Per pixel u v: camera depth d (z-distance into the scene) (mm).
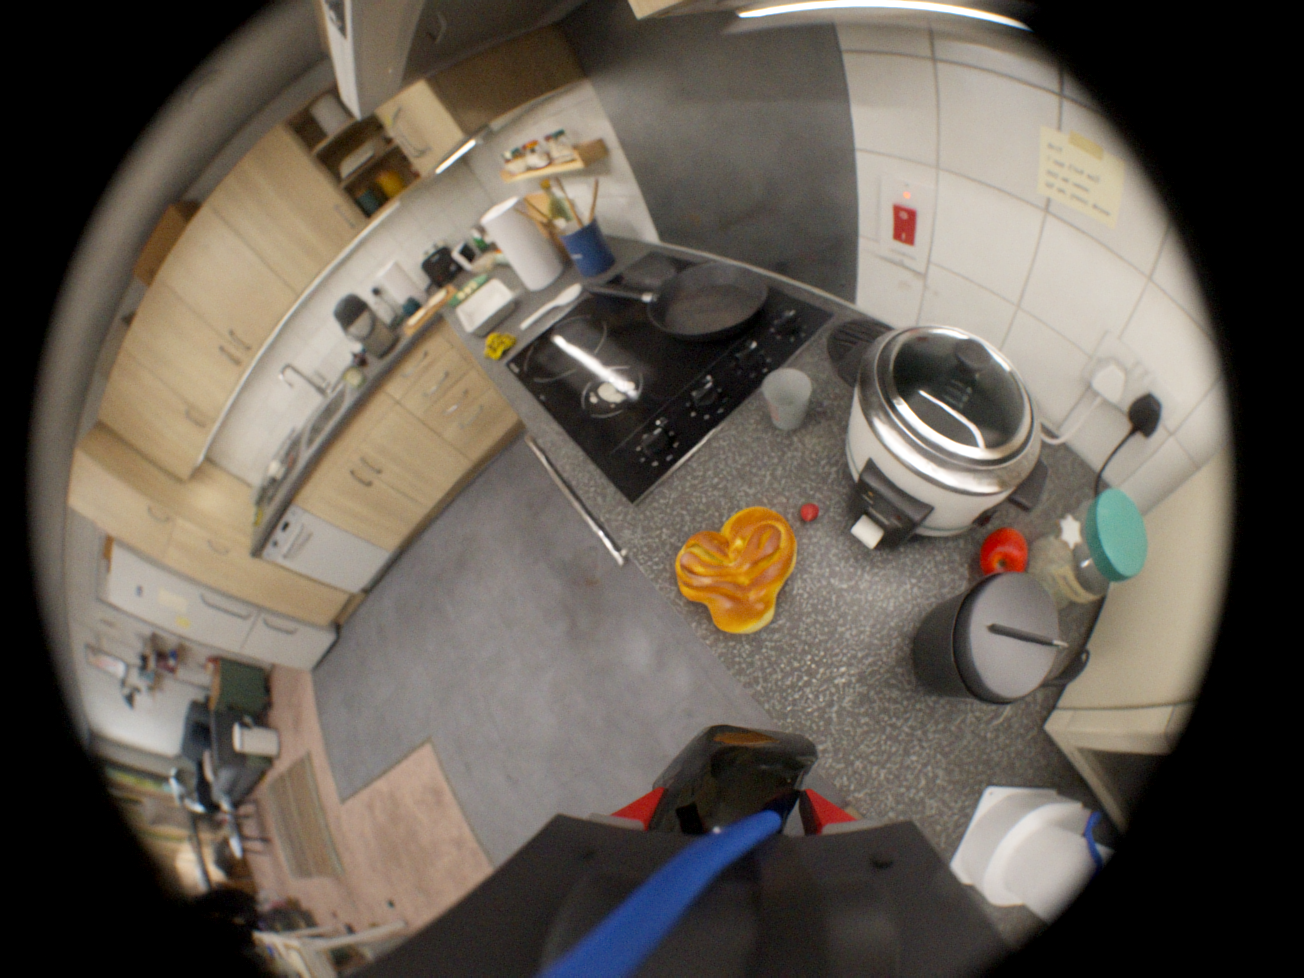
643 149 614
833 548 409
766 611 380
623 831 71
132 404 616
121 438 615
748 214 584
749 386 558
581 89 532
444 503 2095
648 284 803
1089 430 249
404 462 1707
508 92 444
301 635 1750
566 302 906
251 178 595
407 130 617
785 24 192
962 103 139
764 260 661
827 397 503
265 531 1297
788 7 82
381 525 1817
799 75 259
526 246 900
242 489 1473
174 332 684
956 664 214
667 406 600
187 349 776
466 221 1587
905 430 273
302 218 879
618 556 725
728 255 736
